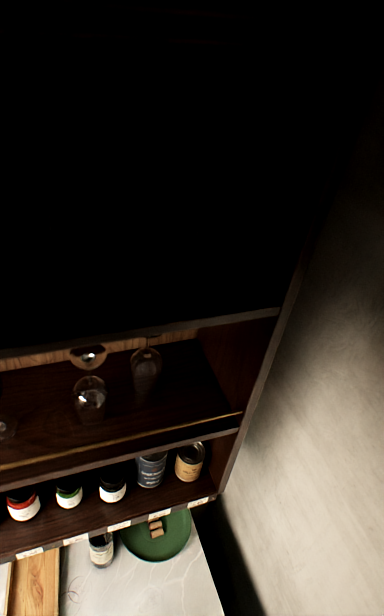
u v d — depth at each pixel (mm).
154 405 916
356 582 945
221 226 842
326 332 927
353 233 807
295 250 615
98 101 640
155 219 812
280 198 634
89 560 1354
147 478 1047
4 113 610
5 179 671
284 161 611
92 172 710
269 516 1328
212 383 979
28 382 927
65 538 968
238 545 1625
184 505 1065
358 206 785
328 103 508
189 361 1023
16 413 865
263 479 1334
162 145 719
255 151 685
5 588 1273
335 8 378
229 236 816
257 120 666
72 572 1323
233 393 906
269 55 611
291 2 363
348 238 822
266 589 1427
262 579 1448
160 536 1423
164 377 978
